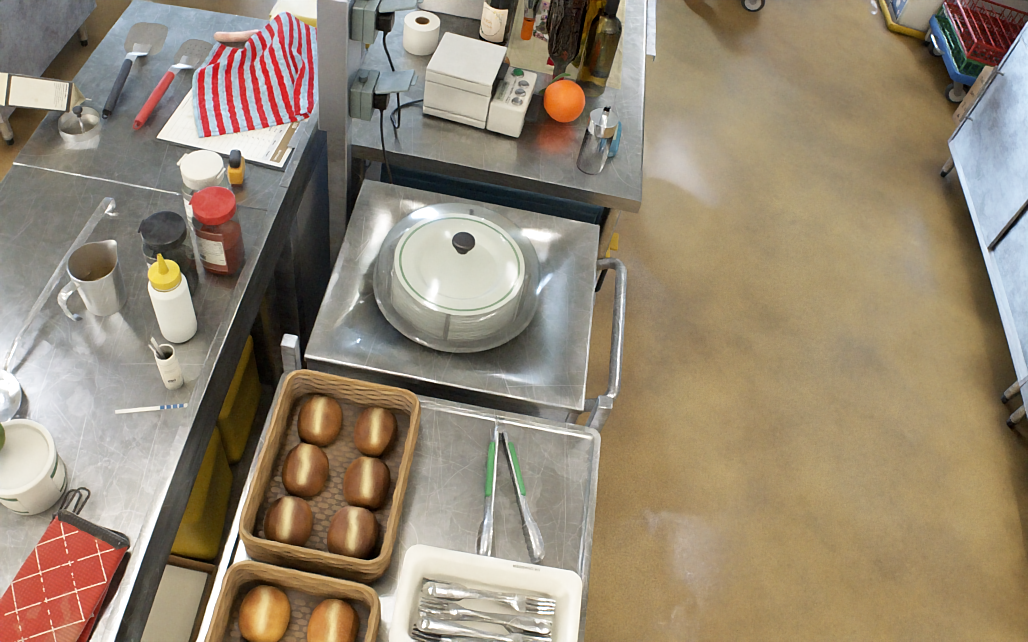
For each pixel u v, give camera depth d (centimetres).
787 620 223.7
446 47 184.5
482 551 125.5
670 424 257.0
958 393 282.7
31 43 272.9
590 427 143.9
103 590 115.0
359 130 183.7
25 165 165.9
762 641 219.0
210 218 144.0
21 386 136.0
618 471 244.5
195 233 148.4
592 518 133.7
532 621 119.8
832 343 287.1
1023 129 291.8
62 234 156.7
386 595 122.2
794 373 276.5
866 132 366.3
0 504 123.1
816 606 227.3
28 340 141.6
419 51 202.0
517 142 189.1
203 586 182.4
